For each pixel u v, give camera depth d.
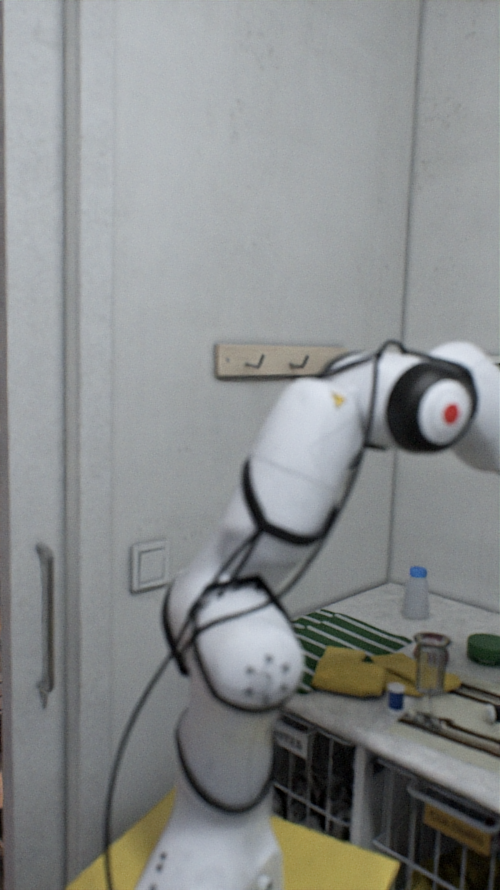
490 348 1.672
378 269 1.728
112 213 1.188
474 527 1.733
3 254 1.117
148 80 1.208
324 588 1.723
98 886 0.886
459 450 0.925
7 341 1.129
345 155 1.592
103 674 1.270
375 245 1.709
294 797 1.501
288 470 0.833
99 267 1.169
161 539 1.345
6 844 1.263
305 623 1.598
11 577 1.180
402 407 0.770
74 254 1.155
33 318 1.154
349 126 1.590
